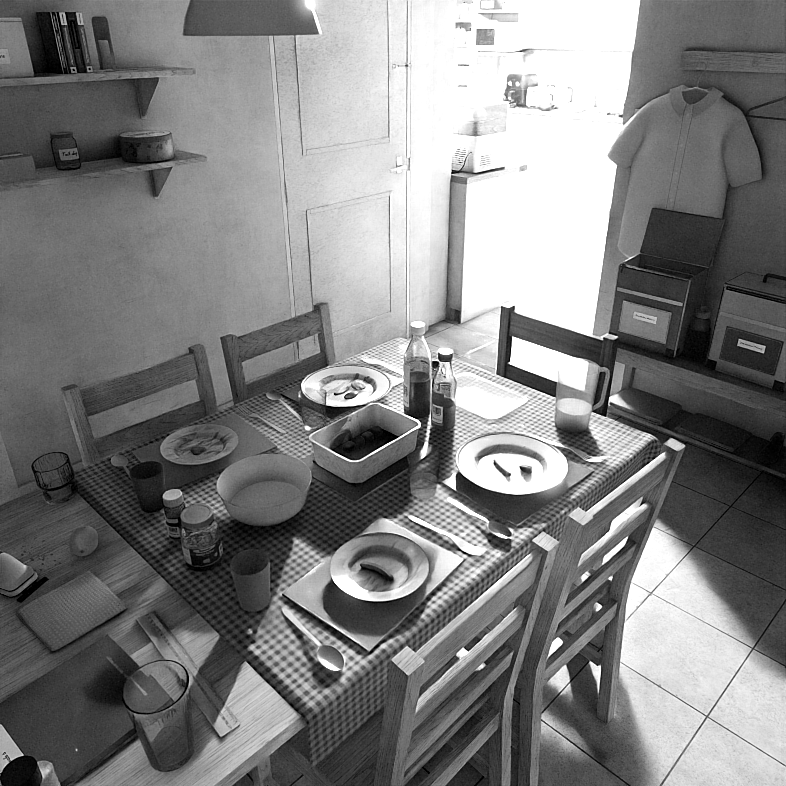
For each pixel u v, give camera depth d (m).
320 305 2.190
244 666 1.149
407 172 3.704
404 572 1.328
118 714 1.065
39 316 2.591
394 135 3.553
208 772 0.987
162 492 1.504
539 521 1.472
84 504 1.540
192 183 2.849
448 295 4.383
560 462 1.623
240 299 3.211
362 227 3.608
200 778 0.979
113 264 2.726
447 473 1.633
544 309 4.589
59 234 2.544
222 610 1.258
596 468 1.647
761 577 2.374
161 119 2.670
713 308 2.976
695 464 2.979
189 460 1.655
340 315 3.708
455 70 8.030
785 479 2.877
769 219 2.700
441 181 3.992
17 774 0.808
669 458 1.452
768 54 2.497
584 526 1.238
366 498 1.550
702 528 2.605
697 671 2.034
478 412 1.886
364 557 1.366
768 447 2.798
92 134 2.509
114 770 0.991
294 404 1.934
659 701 1.946
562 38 6.658
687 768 1.771
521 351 4.009
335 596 1.279
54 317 2.632
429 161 3.796
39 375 2.665
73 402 1.710
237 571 1.259
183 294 2.991
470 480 1.559
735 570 2.405
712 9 2.593
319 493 1.568
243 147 2.960
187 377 1.915
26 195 2.422
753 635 2.151
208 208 2.939
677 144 2.774
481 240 4.251
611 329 3.001
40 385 2.680
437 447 1.733
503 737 1.467
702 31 2.642
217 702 1.085
